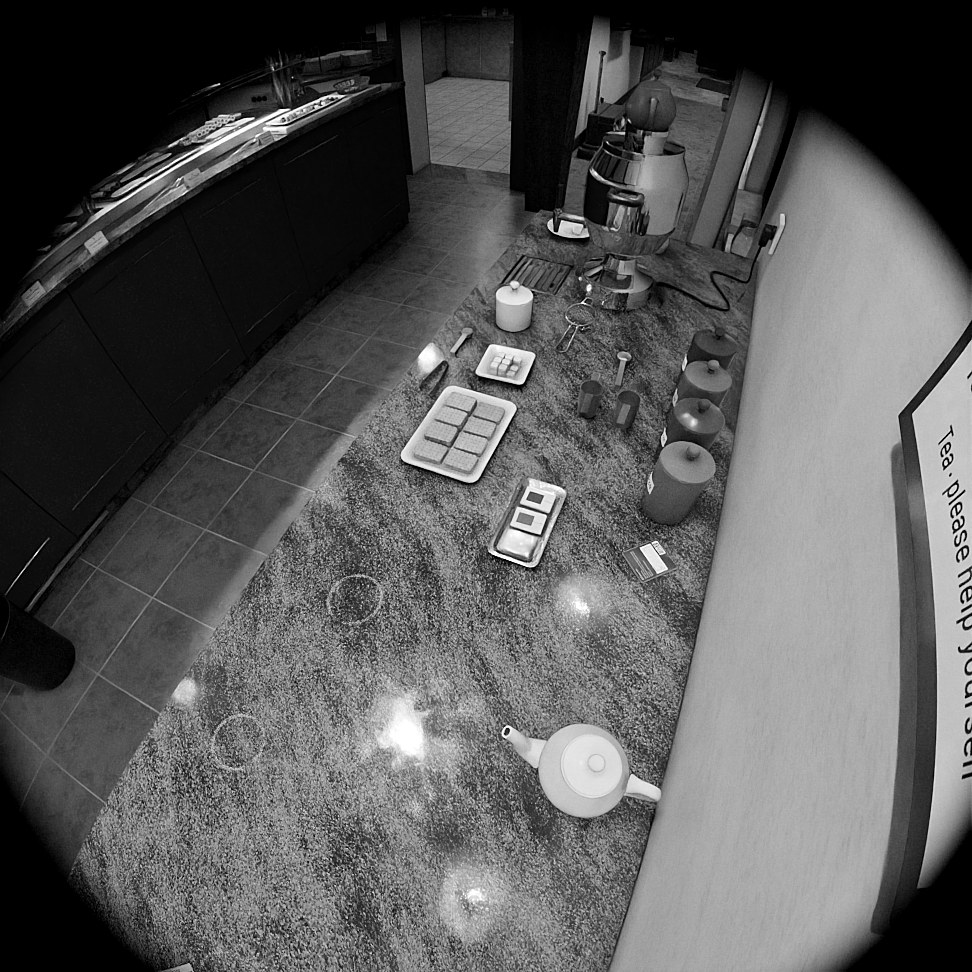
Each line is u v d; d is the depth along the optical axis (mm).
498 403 968
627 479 886
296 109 1979
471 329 1093
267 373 2335
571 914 543
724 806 422
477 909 546
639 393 1006
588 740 503
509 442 930
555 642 723
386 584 770
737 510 754
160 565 1770
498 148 3983
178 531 1851
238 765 625
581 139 4047
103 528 1855
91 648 1590
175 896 535
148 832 573
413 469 892
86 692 1508
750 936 290
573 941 528
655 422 962
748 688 475
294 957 510
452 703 675
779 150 2462
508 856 577
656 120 816
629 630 734
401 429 944
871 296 457
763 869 316
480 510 846
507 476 886
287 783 616
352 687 685
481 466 878
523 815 602
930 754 190
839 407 474
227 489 1959
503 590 766
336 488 868
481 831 592
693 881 416
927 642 221
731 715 491
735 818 392
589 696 682
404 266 2853
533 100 2617
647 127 818
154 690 1524
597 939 528
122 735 1442
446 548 805
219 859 563
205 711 661
